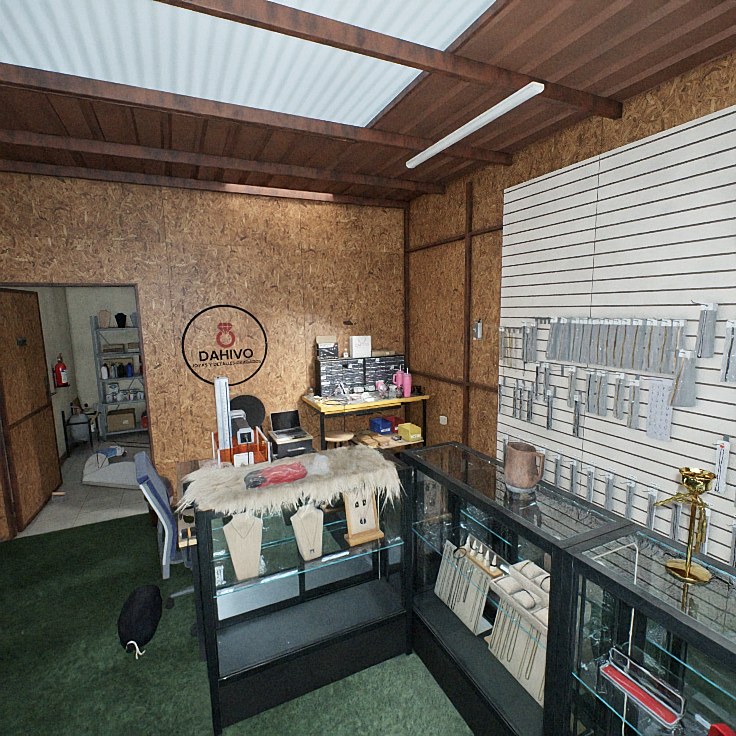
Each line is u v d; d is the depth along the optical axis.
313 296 4.252
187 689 2.034
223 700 1.802
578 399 2.725
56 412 5.053
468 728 1.822
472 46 1.843
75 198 3.327
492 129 2.715
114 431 6.078
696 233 2.069
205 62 2.026
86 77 2.025
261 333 4.077
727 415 2.011
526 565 1.686
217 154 3.059
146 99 2.138
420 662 2.169
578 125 2.644
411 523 2.105
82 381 6.189
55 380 5.126
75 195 3.325
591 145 2.575
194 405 3.899
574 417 2.749
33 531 3.550
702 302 2.068
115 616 2.535
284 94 2.342
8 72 1.903
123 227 3.488
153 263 3.613
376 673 2.100
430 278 4.272
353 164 3.327
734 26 1.775
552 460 2.987
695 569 1.134
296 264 4.138
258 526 1.893
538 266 2.966
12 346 3.607
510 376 3.299
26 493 3.665
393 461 2.161
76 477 4.702
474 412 3.800
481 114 2.318
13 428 3.516
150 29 1.782
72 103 2.276
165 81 2.187
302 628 2.063
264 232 3.972
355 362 4.411
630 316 2.399
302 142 2.868
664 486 2.301
